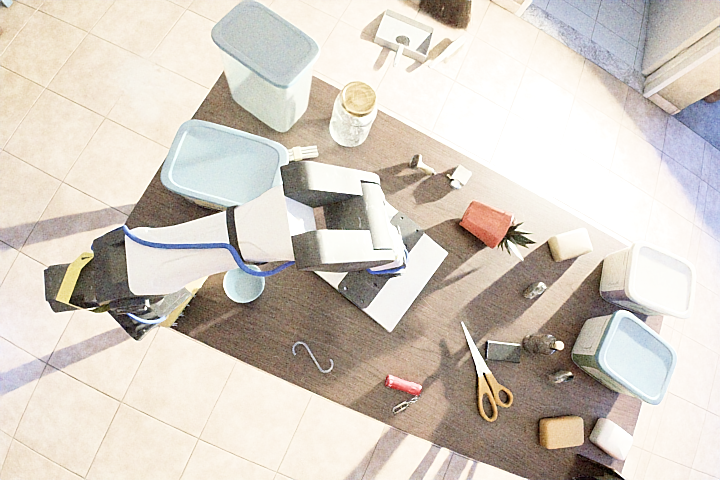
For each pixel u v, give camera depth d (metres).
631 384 0.751
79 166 1.430
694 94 1.932
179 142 0.656
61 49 1.492
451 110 1.810
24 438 1.214
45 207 1.376
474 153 1.792
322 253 0.324
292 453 1.402
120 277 0.383
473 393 0.786
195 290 0.680
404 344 0.776
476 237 0.852
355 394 0.739
